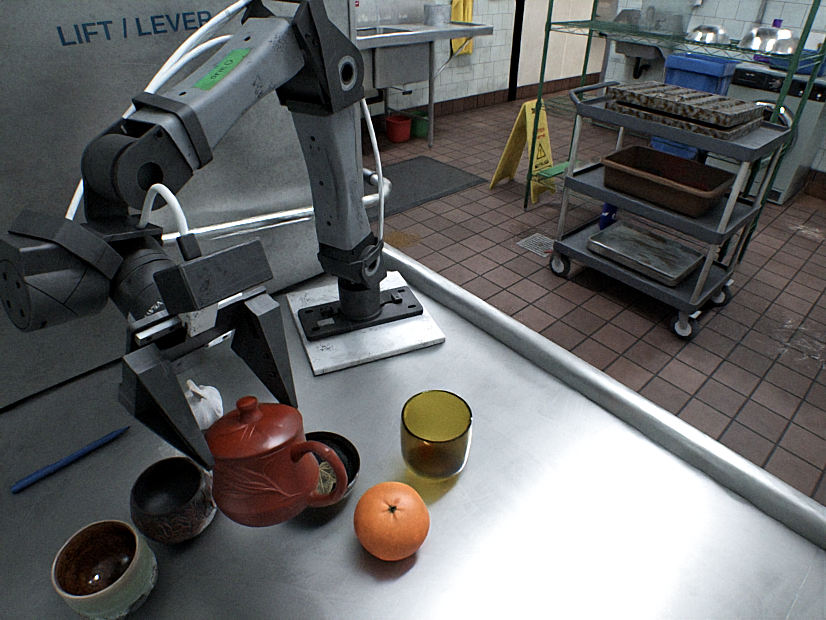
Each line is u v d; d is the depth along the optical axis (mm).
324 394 676
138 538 431
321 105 538
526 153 4050
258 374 446
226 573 472
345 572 477
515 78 5407
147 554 438
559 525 518
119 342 709
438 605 451
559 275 2504
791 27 3283
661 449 597
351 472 547
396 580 471
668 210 1992
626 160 2255
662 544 496
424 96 4692
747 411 1765
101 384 684
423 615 443
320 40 475
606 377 660
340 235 660
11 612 431
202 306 317
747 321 2215
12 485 544
